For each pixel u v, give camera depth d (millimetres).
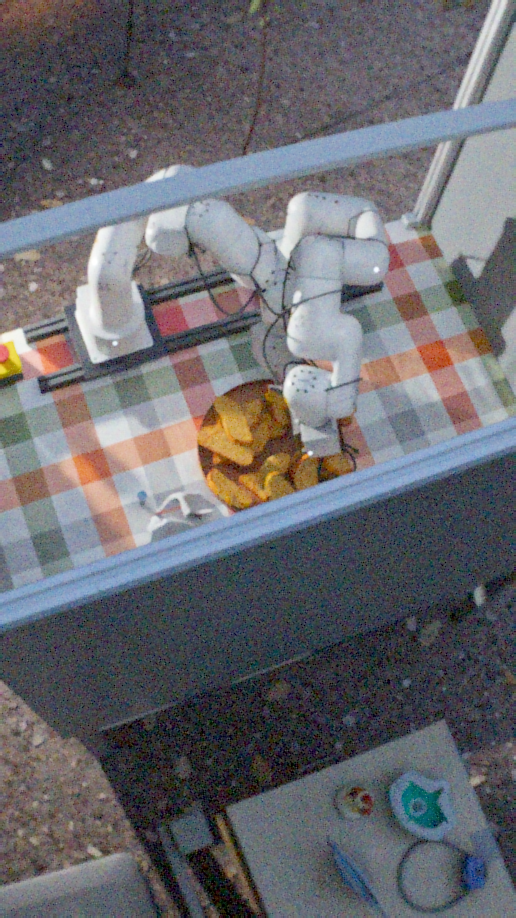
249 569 1034
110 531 1943
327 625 1642
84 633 1023
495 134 1854
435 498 1066
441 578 1658
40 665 1091
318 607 1433
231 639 1404
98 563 926
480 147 1927
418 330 2174
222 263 1686
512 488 1186
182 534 945
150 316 2079
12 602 909
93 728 1772
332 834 1871
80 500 1959
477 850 1881
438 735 1962
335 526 1004
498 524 1385
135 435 2020
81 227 1038
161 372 2075
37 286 3020
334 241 1738
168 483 1990
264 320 1834
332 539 1054
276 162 1093
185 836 1583
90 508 1955
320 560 1130
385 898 1832
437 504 1098
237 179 1079
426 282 2222
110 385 2053
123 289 1846
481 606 2588
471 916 1831
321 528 989
